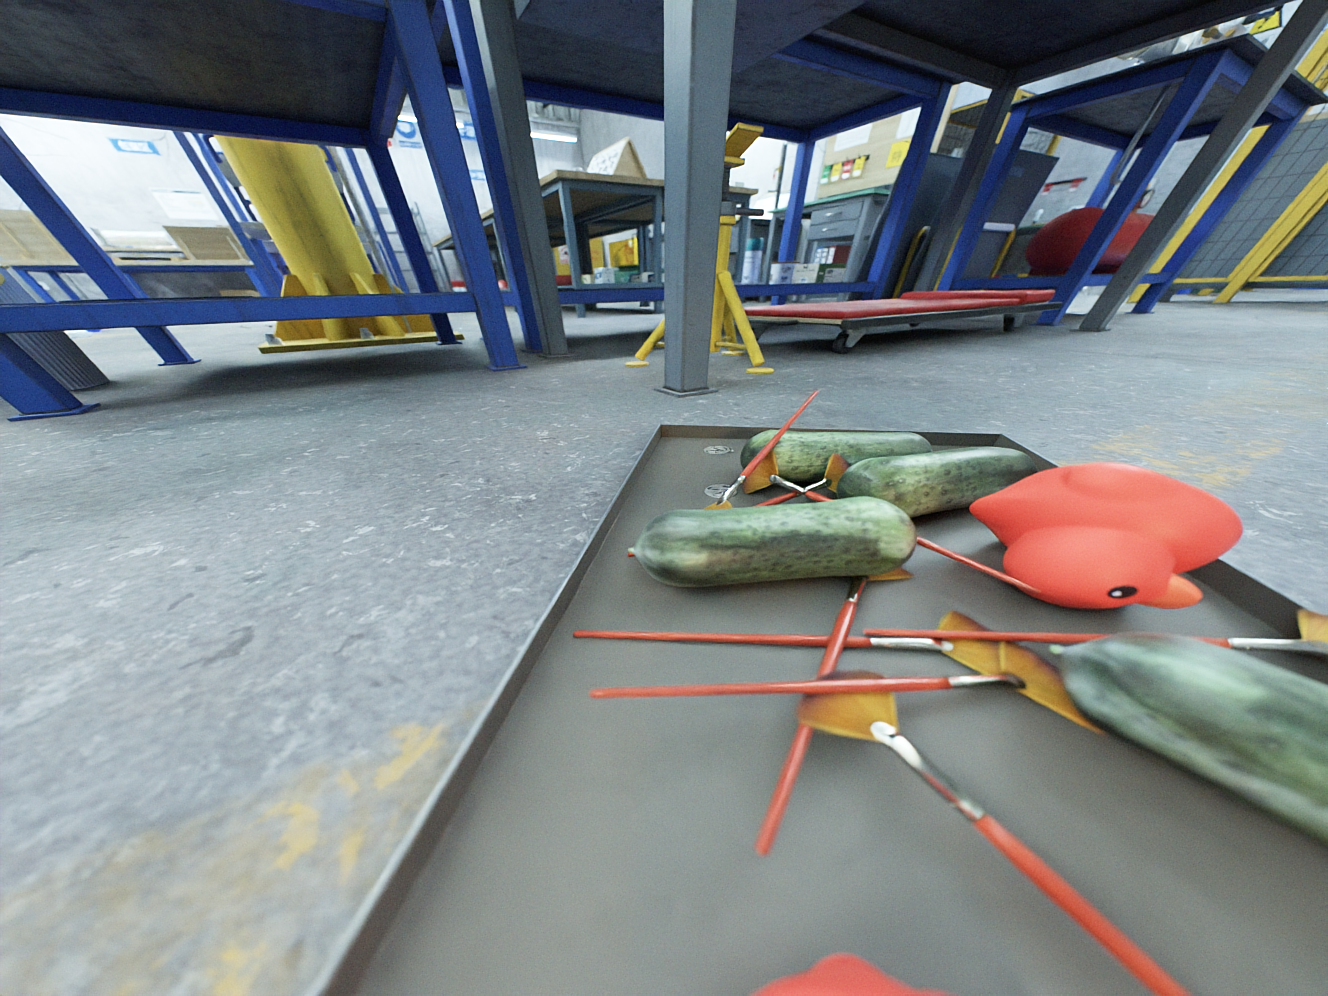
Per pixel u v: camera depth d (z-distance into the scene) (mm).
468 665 181
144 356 1272
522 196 792
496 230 2978
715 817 125
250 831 126
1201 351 855
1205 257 2215
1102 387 601
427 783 137
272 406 630
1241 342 950
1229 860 113
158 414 603
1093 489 182
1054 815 123
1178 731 115
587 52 998
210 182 1378
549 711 158
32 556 269
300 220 1226
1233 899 106
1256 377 632
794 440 305
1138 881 109
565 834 122
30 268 3242
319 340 1374
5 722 162
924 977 95
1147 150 1095
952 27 942
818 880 111
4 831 128
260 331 2158
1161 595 175
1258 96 876
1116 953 92
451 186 662
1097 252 1239
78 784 140
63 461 431
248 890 114
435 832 119
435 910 108
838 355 933
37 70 714
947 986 94
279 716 161
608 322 2085
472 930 104
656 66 1070
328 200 1245
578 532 278
